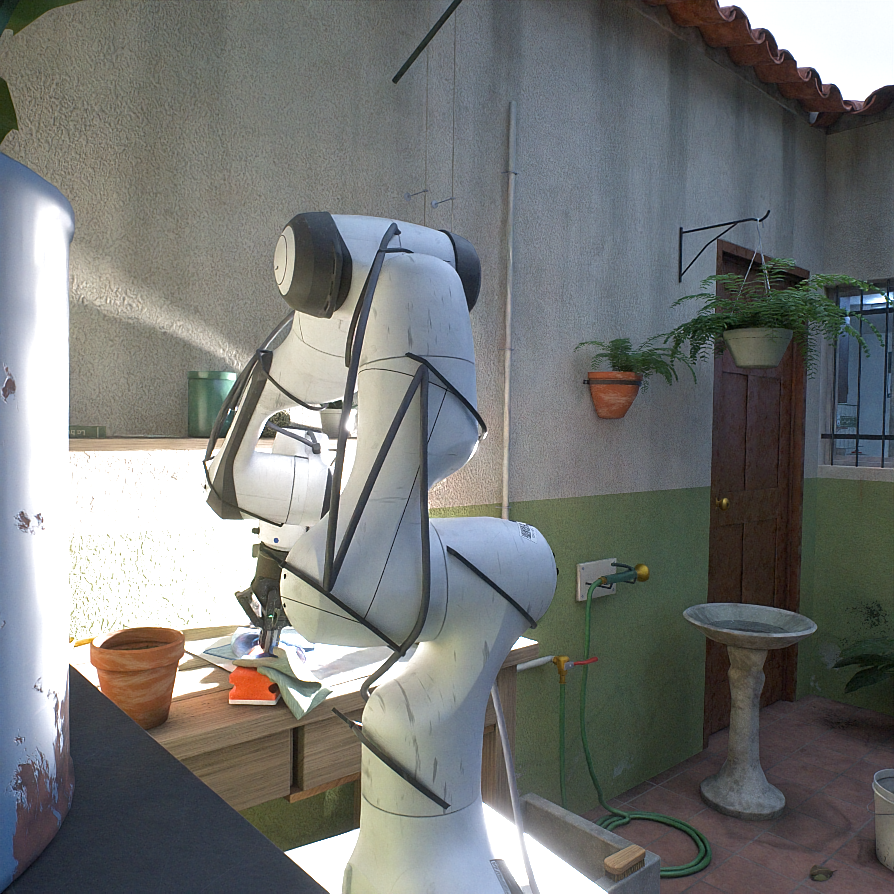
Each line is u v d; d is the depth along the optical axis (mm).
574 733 2437
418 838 633
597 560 2472
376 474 607
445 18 1722
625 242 2529
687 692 2892
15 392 129
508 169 2123
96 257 1423
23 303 131
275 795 1133
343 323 849
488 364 2121
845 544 3522
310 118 1718
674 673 2825
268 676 1102
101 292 1431
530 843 849
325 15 1734
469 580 642
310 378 895
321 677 1240
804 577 3560
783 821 2444
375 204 1846
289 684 1114
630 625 2623
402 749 636
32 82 1338
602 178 2436
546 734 2344
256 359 937
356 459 670
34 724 136
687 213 2778
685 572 2851
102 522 1447
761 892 2062
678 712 2854
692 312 2822
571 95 2321
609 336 2487
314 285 713
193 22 1529
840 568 3539
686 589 2860
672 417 2754
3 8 181
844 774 2785
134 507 1486
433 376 651
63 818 148
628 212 2535
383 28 1843
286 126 1678
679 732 2864
